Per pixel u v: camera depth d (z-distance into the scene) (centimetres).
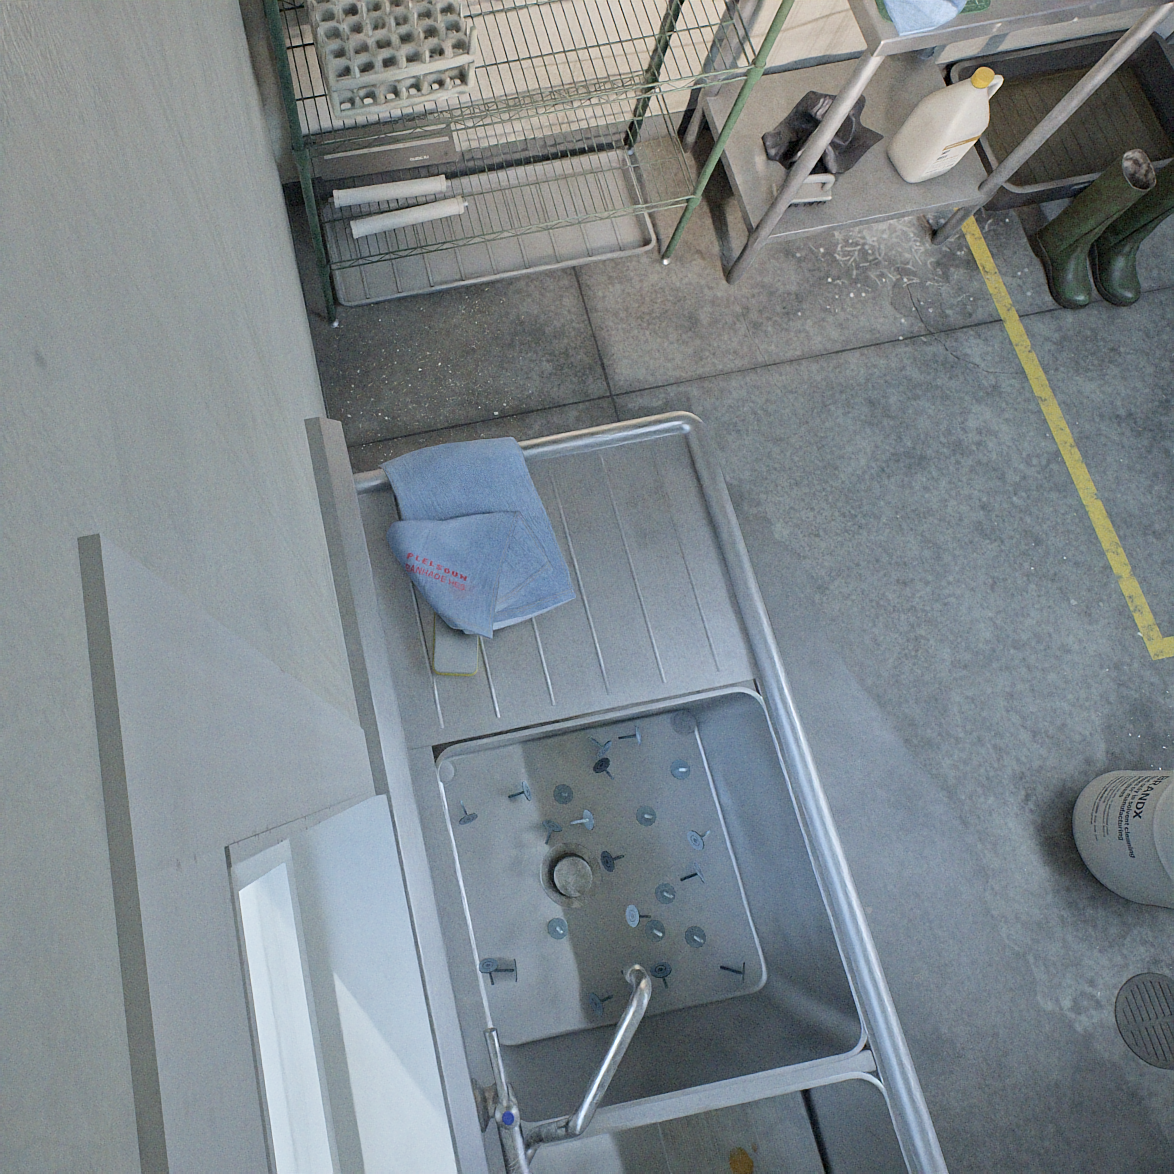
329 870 88.5
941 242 246.9
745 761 137.9
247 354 59.0
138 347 26.9
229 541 36.5
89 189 24.7
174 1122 15.4
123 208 28.7
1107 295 241.7
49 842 13.8
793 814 124.1
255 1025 22.2
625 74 233.5
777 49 235.9
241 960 22.3
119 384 23.7
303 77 212.7
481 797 154.9
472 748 138.3
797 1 221.0
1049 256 243.8
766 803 132.9
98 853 15.7
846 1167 129.8
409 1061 83.6
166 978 16.5
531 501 136.5
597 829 153.0
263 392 65.1
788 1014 132.3
